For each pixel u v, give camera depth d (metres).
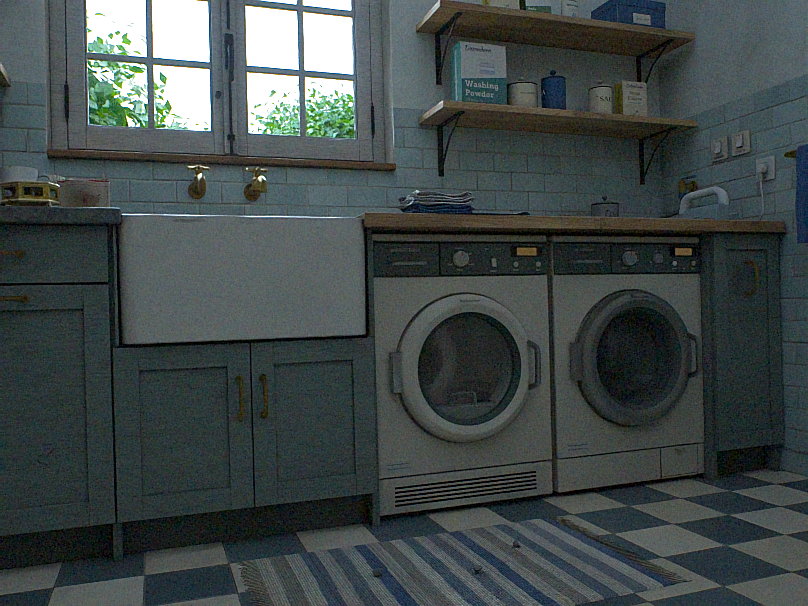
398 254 2.108
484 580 1.615
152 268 1.812
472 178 2.828
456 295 2.151
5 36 2.278
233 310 1.880
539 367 2.169
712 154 2.832
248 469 1.906
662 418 2.431
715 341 2.449
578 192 2.992
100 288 1.787
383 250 2.092
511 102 2.721
